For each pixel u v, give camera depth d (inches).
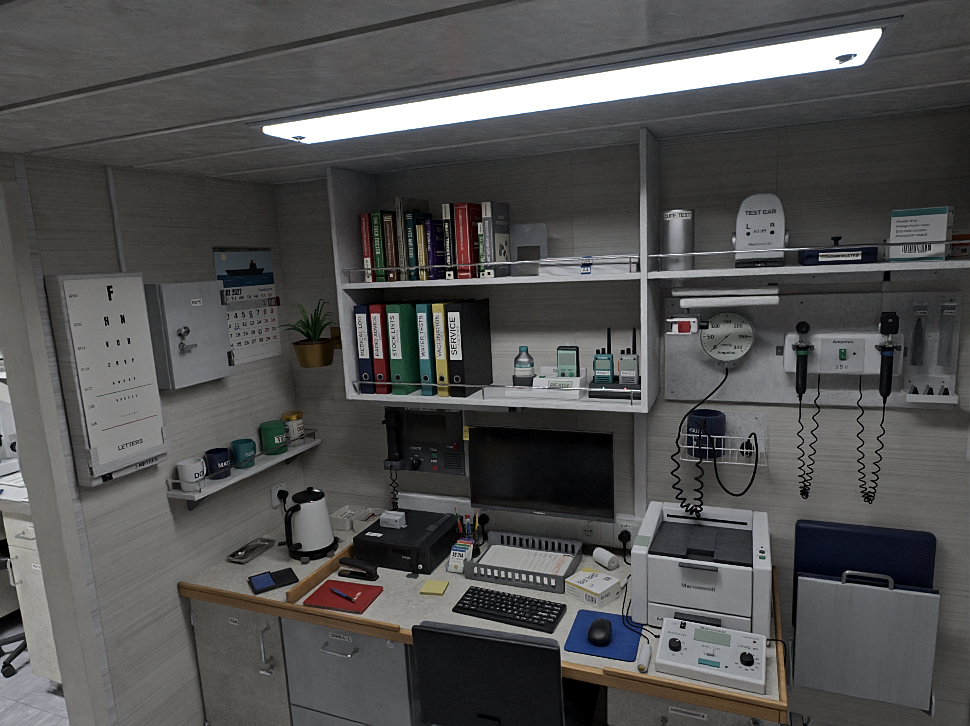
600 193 81.94
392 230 83.26
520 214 86.48
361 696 77.77
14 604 130.84
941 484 73.17
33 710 106.19
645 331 71.83
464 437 88.05
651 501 83.49
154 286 78.78
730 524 78.38
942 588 75.03
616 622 71.74
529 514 91.95
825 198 72.51
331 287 100.25
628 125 67.05
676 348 81.08
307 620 77.34
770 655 64.87
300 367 105.39
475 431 87.21
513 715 63.70
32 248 67.14
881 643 73.90
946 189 68.11
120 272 74.28
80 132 57.53
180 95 47.23
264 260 99.03
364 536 88.98
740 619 66.52
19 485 109.48
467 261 80.44
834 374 74.73
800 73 49.87
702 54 42.49
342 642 77.39
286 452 98.66
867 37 39.56
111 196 74.94
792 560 80.95
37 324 67.47
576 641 68.60
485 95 49.36
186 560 86.76
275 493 102.16
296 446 101.70
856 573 73.09
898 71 50.76
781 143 73.21
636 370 77.49
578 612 74.13
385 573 86.12
